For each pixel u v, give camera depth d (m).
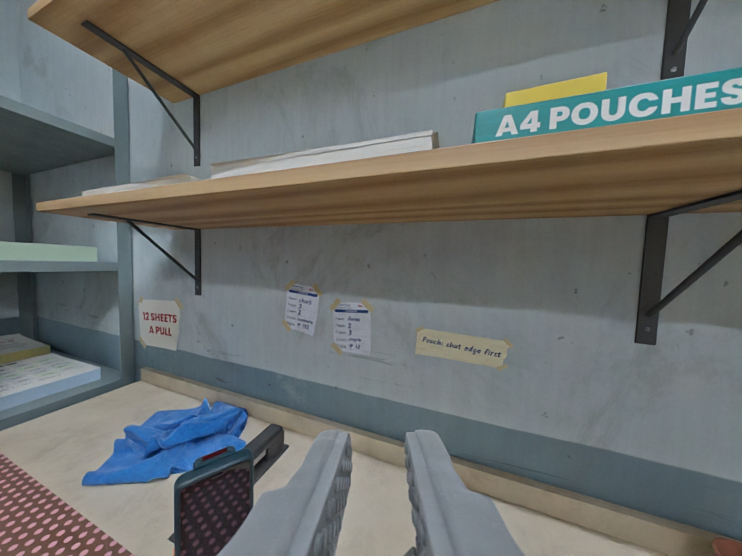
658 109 0.163
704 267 0.268
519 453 0.413
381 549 0.333
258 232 0.595
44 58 0.934
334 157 0.260
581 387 0.379
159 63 0.544
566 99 0.180
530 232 0.394
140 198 0.352
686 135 0.151
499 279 0.413
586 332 0.373
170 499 0.393
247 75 0.571
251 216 0.452
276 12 0.424
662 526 0.338
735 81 0.150
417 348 0.464
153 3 0.416
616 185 0.230
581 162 0.184
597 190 0.246
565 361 0.385
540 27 0.377
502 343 0.415
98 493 0.399
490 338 0.422
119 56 0.528
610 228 0.358
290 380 0.580
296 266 0.560
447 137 0.432
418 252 0.459
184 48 0.503
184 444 0.490
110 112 0.795
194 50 0.507
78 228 0.899
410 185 0.249
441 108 0.434
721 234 0.318
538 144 0.179
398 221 0.455
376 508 0.389
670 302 0.338
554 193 0.260
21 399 0.628
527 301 0.399
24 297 1.036
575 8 0.361
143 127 0.737
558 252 0.382
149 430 0.501
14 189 0.999
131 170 0.768
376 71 0.473
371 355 0.503
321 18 0.432
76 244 0.909
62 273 0.957
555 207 0.318
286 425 0.568
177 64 0.545
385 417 0.497
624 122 0.169
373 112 0.479
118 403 0.644
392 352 0.486
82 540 0.331
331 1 0.404
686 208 0.288
